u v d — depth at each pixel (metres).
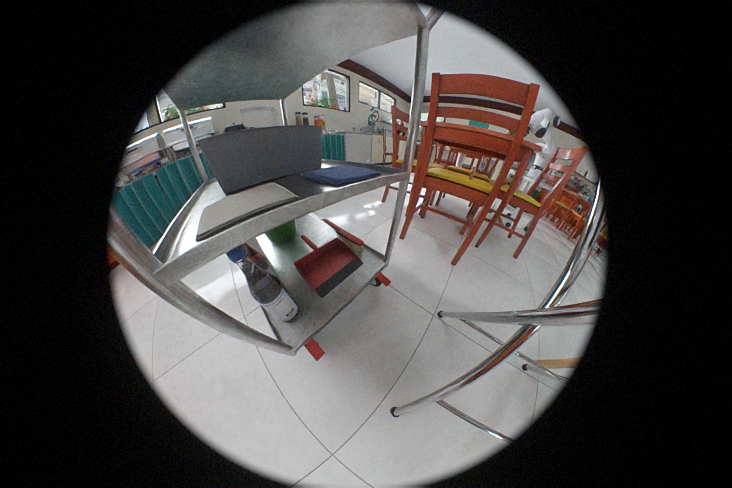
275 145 0.263
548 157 1.783
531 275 0.606
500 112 2.159
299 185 0.245
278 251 0.573
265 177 0.290
